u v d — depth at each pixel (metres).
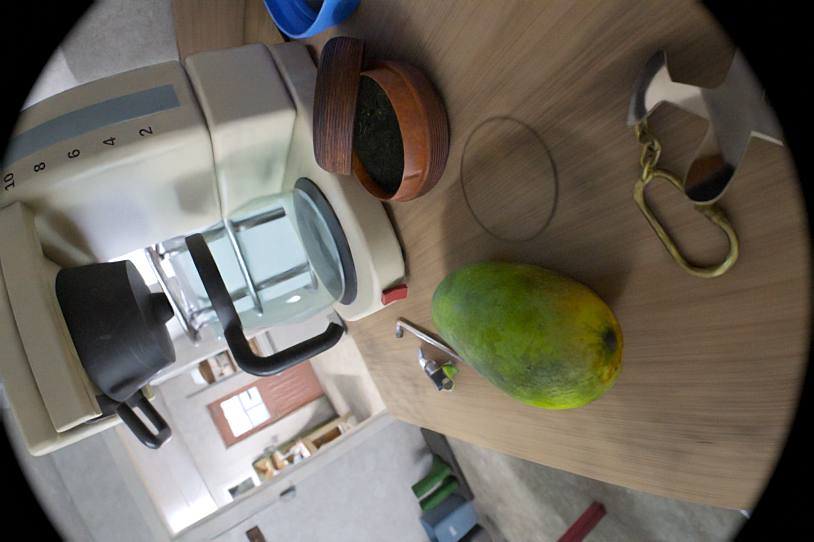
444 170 0.237
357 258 0.318
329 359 5.448
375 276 0.307
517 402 0.270
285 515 2.627
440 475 2.768
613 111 0.136
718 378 0.138
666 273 0.143
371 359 0.539
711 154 0.097
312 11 0.279
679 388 0.156
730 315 0.126
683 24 0.101
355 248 0.313
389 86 0.199
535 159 0.177
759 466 0.129
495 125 0.189
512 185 0.195
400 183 0.237
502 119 0.183
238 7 0.412
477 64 0.181
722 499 0.150
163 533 2.277
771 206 0.101
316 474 2.776
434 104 0.203
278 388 6.821
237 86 0.281
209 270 0.288
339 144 0.223
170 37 0.420
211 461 6.033
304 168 0.342
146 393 0.351
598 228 0.163
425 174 0.221
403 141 0.202
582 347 0.137
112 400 0.269
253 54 0.291
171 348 0.317
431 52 0.204
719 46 0.094
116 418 0.304
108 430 2.282
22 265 0.200
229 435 6.325
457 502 2.935
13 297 0.195
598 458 0.218
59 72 0.360
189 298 1.148
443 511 2.890
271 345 3.547
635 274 0.156
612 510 1.505
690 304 0.139
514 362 0.157
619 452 0.201
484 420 0.323
